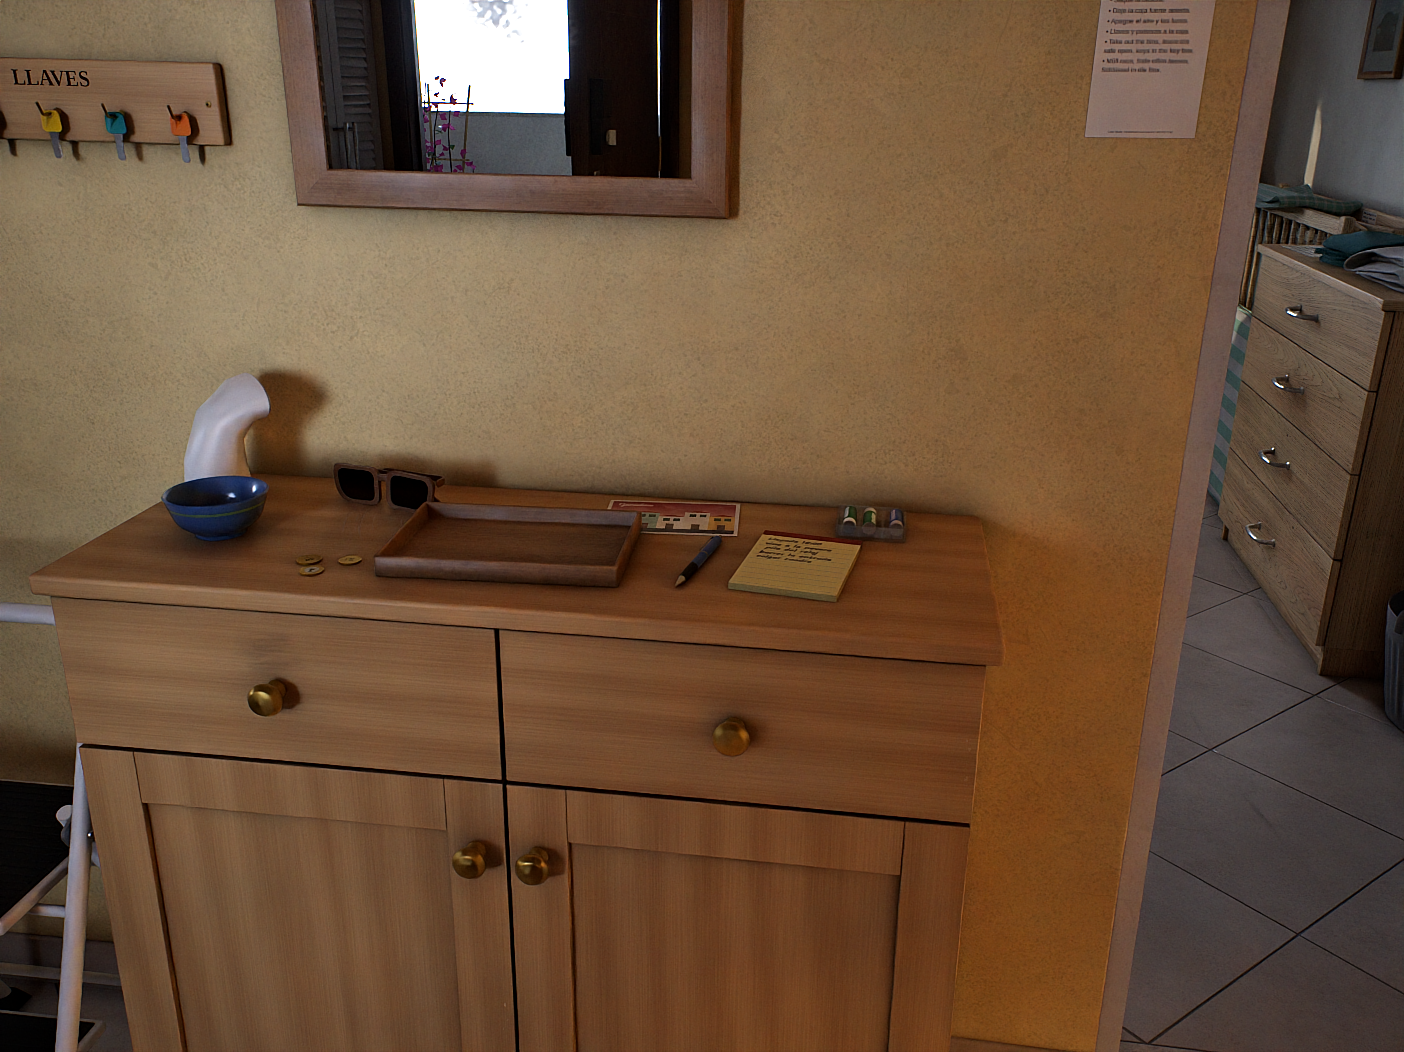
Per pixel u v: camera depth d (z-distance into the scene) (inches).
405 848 48.68
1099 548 53.69
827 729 43.72
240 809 48.82
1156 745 56.55
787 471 54.58
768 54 48.75
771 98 49.29
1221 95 46.90
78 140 53.57
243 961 51.93
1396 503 103.97
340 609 44.62
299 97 51.10
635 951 48.76
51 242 56.02
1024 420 52.24
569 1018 50.01
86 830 50.72
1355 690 107.48
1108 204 48.80
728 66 48.23
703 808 45.64
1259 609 123.64
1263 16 45.85
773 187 50.46
